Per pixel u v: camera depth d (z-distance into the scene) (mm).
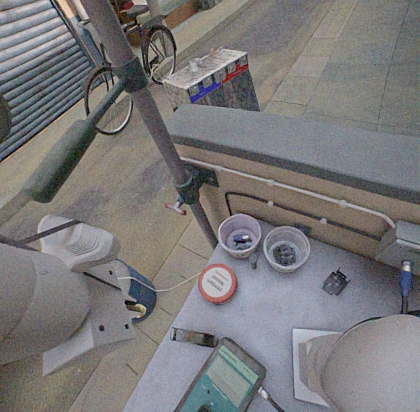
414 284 408
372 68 2203
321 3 3765
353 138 356
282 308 441
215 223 781
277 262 494
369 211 344
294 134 392
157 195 1783
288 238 512
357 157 331
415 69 2025
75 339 170
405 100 1806
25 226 1953
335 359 171
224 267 486
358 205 357
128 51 268
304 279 465
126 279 1052
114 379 1074
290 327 417
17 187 2136
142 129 2440
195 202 534
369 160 322
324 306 424
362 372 129
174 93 1122
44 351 152
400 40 2395
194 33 3884
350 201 360
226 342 375
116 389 1047
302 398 343
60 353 166
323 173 344
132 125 2553
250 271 504
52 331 141
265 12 4204
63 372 1148
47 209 2022
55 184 183
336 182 344
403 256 329
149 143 2240
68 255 172
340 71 2301
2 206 2003
